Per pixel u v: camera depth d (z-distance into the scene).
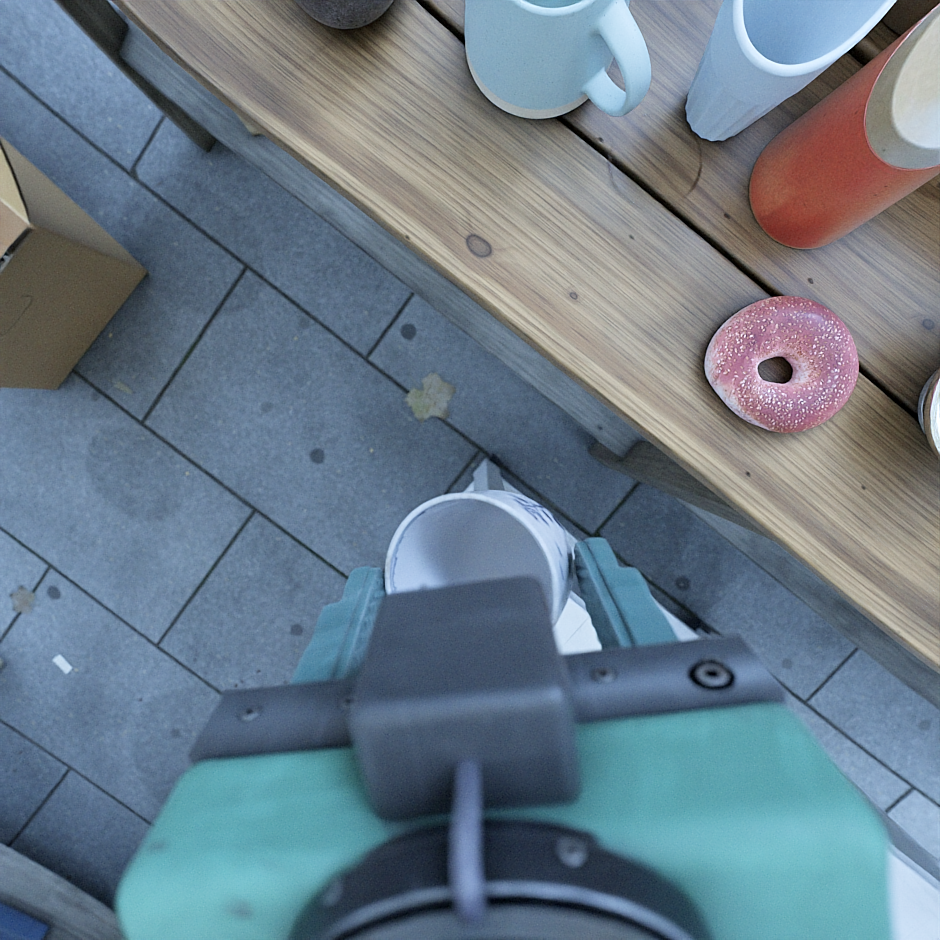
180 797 0.099
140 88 0.946
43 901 1.115
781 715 0.096
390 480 1.235
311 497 1.249
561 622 0.445
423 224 0.396
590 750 0.096
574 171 0.387
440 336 1.184
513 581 0.109
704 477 0.415
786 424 0.384
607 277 0.396
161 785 1.374
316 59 0.383
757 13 0.333
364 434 1.223
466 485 1.229
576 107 0.381
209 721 0.118
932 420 0.356
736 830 0.079
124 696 1.342
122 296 1.174
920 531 0.413
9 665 1.343
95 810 1.393
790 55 0.337
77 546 1.290
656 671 0.112
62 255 0.964
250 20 0.382
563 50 0.310
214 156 1.150
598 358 0.405
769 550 0.941
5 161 0.798
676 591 1.244
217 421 1.233
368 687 0.086
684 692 0.106
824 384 0.375
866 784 1.292
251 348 1.206
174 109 1.004
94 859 1.413
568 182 0.388
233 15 0.382
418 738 0.082
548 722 0.080
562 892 0.068
